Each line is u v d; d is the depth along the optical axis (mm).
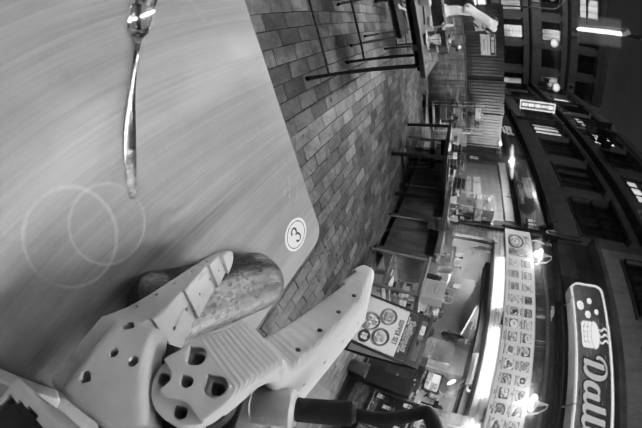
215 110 182
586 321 2328
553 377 2166
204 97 170
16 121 64
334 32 1610
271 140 244
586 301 2556
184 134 163
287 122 1358
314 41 1429
